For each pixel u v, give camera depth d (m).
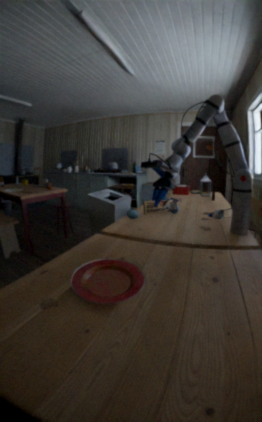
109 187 3.336
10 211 2.723
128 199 1.714
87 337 0.193
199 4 0.757
